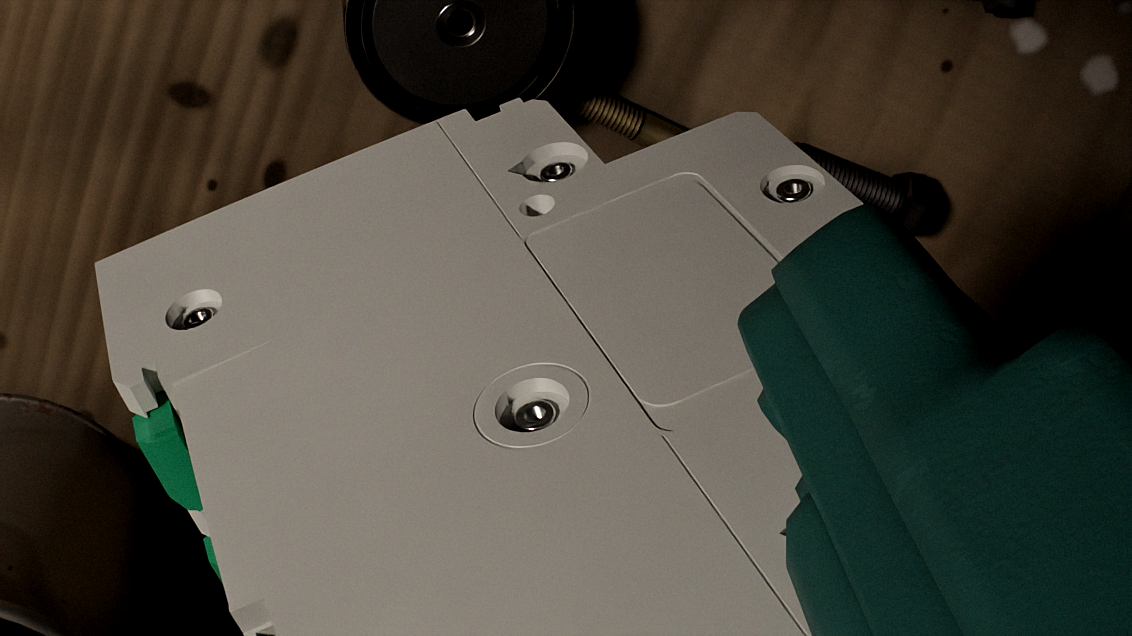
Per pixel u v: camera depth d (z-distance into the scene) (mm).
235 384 107
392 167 129
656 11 360
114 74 339
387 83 326
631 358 99
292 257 120
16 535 332
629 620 80
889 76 384
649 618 80
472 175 124
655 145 122
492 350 103
